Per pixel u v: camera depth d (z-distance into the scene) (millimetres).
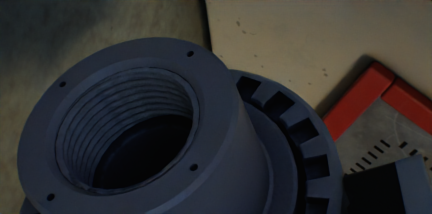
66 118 140
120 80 143
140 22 266
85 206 125
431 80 249
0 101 213
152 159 157
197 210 124
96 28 244
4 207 227
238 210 133
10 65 213
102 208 123
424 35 239
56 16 225
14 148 224
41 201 128
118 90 144
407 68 250
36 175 131
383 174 139
